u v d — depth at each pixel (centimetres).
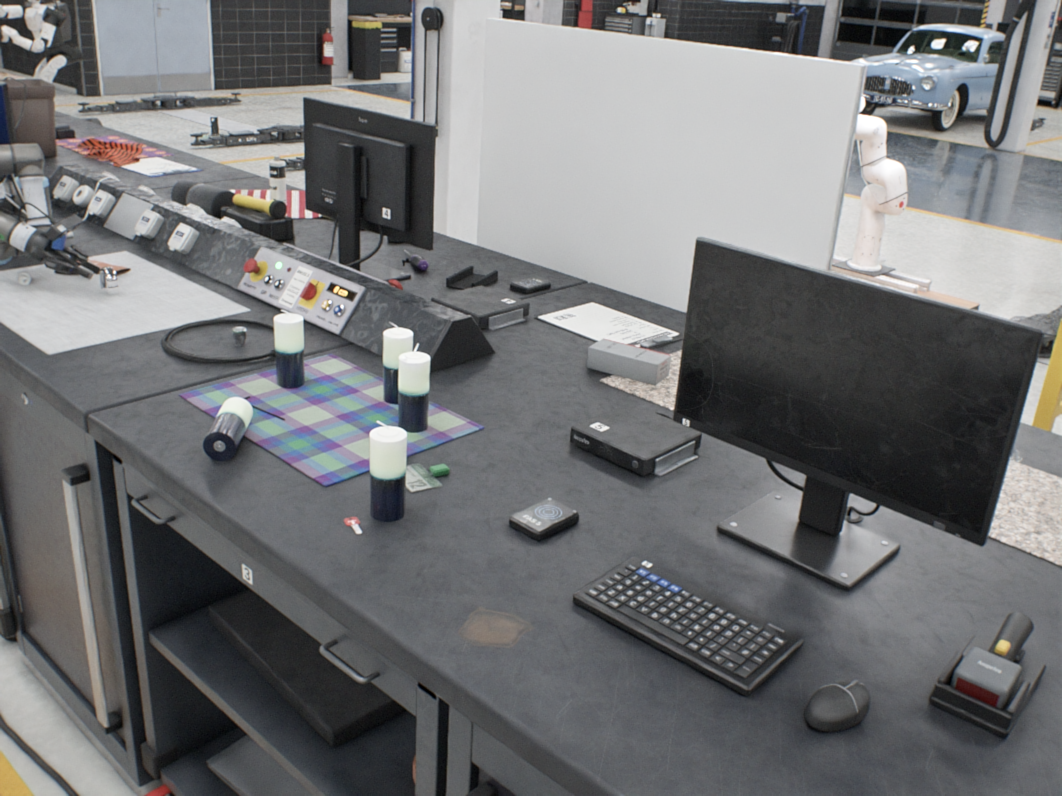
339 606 142.3
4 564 259.3
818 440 155.1
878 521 172.1
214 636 206.2
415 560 151.9
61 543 226.8
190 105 1193.3
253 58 1377.8
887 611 147.4
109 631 219.3
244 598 212.2
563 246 331.5
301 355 205.8
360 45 1541.5
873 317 143.8
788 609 146.3
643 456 180.3
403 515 163.2
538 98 323.2
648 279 310.1
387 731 184.3
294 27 1408.2
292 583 150.2
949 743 122.1
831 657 136.5
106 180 325.7
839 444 152.8
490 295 260.5
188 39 1303.4
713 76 276.6
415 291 272.6
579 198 321.5
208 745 227.6
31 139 396.4
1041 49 1263.2
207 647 202.8
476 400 208.2
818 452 155.7
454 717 131.4
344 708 183.4
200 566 211.4
